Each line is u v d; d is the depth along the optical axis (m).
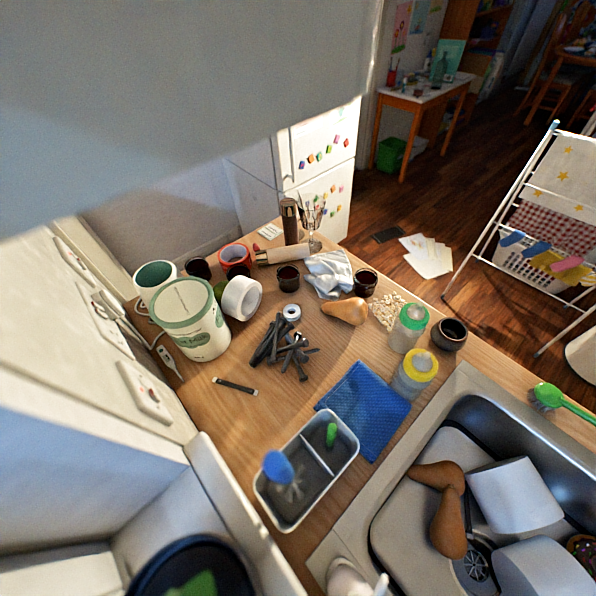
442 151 3.043
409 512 0.587
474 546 0.560
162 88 0.153
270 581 0.302
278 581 0.301
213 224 2.060
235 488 0.356
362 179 2.822
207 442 0.390
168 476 0.348
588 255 1.796
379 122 2.585
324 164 1.551
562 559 0.454
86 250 1.440
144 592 0.237
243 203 1.912
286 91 0.204
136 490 0.312
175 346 0.669
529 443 0.548
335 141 1.496
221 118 0.183
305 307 0.730
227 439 0.538
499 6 2.537
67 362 0.244
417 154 3.103
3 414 0.156
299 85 0.209
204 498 0.349
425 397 0.576
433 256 2.096
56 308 0.306
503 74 3.934
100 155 0.151
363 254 2.137
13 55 0.113
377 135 2.676
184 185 1.744
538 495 0.494
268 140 1.294
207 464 0.372
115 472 0.263
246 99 0.188
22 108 0.123
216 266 0.835
